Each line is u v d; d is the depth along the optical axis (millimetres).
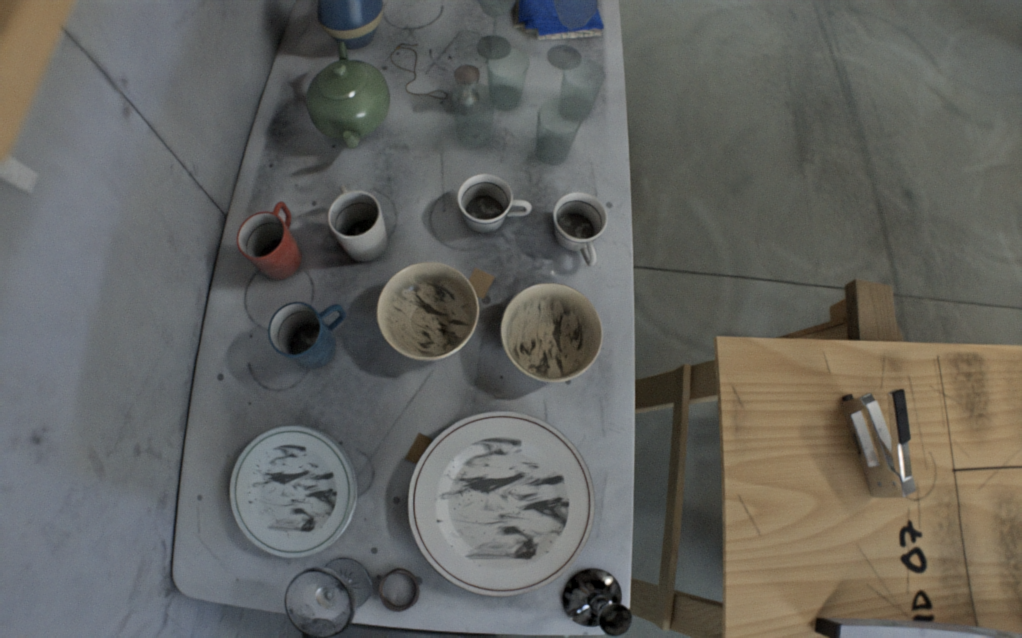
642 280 1687
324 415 785
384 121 929
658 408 1464
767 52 2023
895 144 1956
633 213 1750
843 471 786
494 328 841
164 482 701
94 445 546
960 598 739
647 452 1544
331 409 789
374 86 829
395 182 897
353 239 766
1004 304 1793
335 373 804
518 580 710
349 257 855
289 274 828
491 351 831
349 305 834
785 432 797
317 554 729
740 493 766
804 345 839
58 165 465
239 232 753
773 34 2060
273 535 702
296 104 929
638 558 1460
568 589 738
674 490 1234
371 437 782
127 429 612
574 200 863
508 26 1013
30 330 447
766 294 1710
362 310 833
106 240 552
